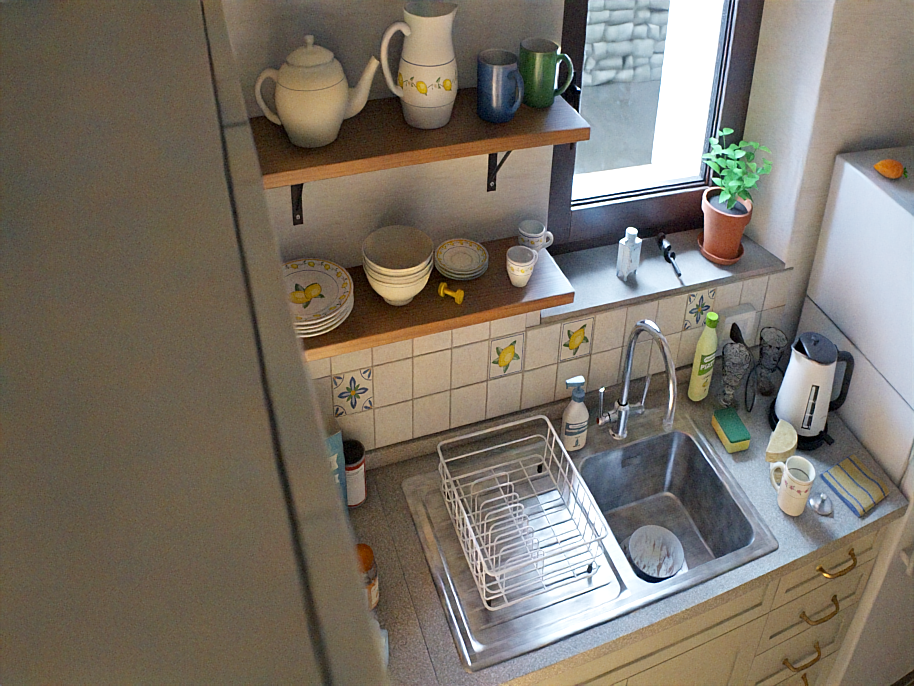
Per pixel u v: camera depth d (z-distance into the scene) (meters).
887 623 2.303
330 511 0.268
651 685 1.896
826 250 2.209
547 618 1.713
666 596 1.756
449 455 2.049
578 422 2.035
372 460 1.987
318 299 1.587
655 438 2.138
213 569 0.245
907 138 2.252
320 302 1.580
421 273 1.587
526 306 1.681
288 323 0.341
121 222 0.393
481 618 1.706
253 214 0.406
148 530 0.254
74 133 0.469
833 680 2.373
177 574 0.242
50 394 0.297
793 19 2.044
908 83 2.146
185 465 0.276
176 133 0.470
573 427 2.039
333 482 0.277
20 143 0.459
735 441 2.082
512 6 1.611
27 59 0.568
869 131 2.167
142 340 0.325
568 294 1.710
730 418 2.143
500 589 1.665
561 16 1.662
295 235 1.658
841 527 1.918
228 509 0.263
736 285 2.220
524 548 1.850
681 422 2.176
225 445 0.284
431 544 1.836
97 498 0.261
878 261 2.016
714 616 1.879
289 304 0.351
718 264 2.245
